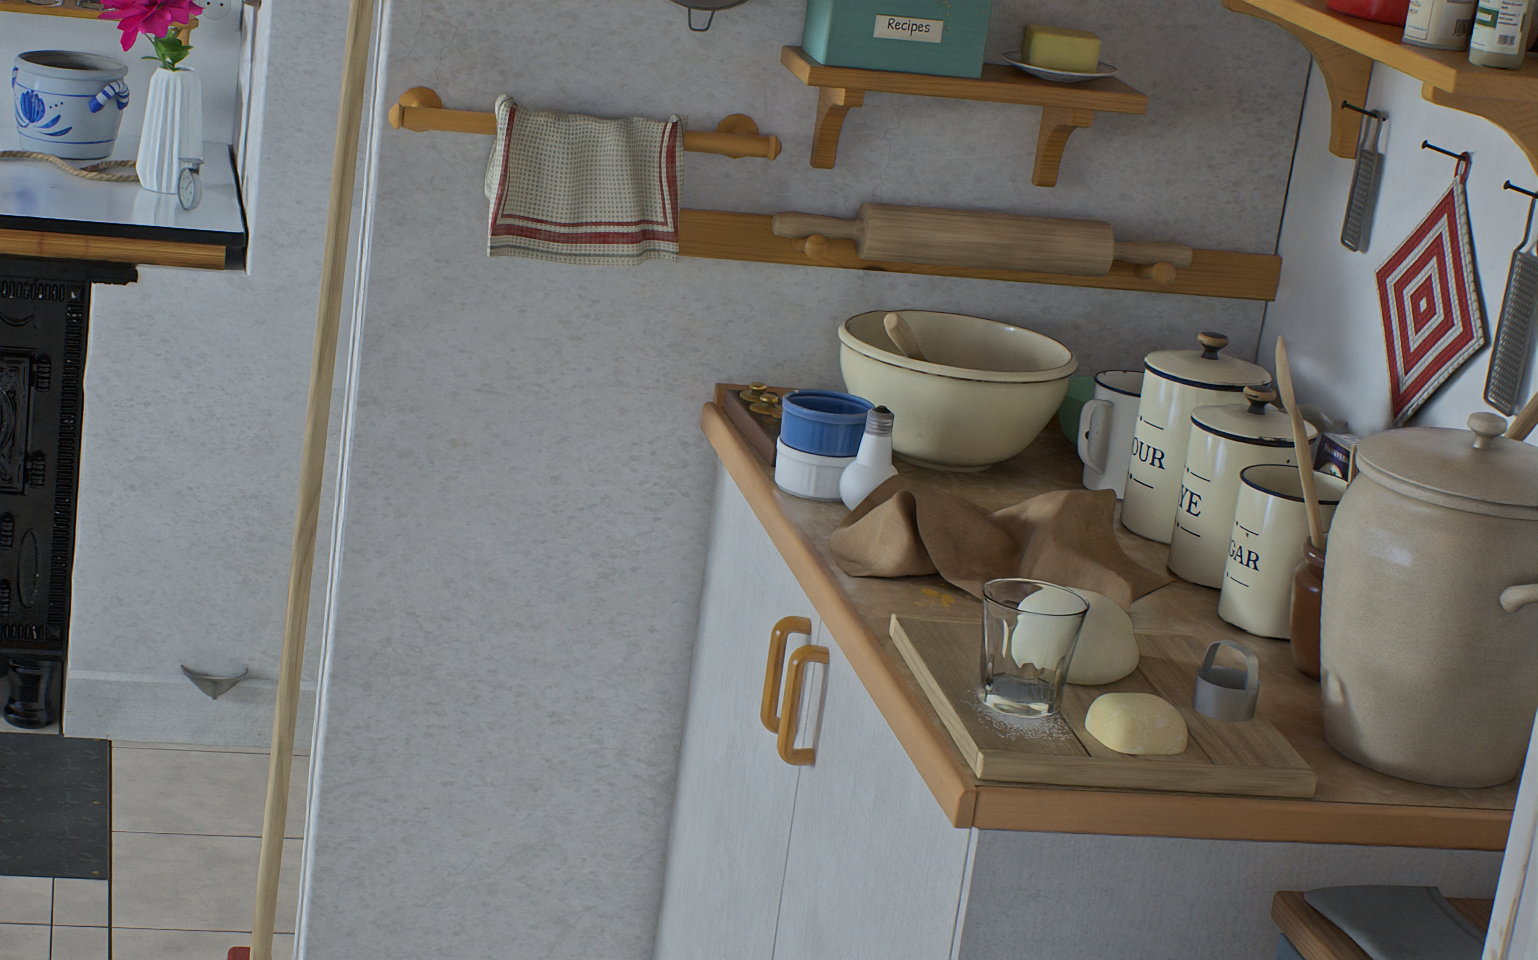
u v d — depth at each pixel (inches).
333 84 167.97
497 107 121.11
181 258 170.62
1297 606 103.08
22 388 170.55
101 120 183.26
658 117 124.83
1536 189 107.82
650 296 127.18
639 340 127.72
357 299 127.30
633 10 123.24
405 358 126.52
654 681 132.78
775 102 125.36
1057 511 110.17
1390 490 93.41
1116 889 92.04
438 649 130.85
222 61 192.21
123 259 170.15
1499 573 91.77
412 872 134.01
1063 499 110.82
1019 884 91.49
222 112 193.23
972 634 101.35
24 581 175.06
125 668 177.07
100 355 170.93
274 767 133.13
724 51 124.35
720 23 123.94
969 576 108.46
